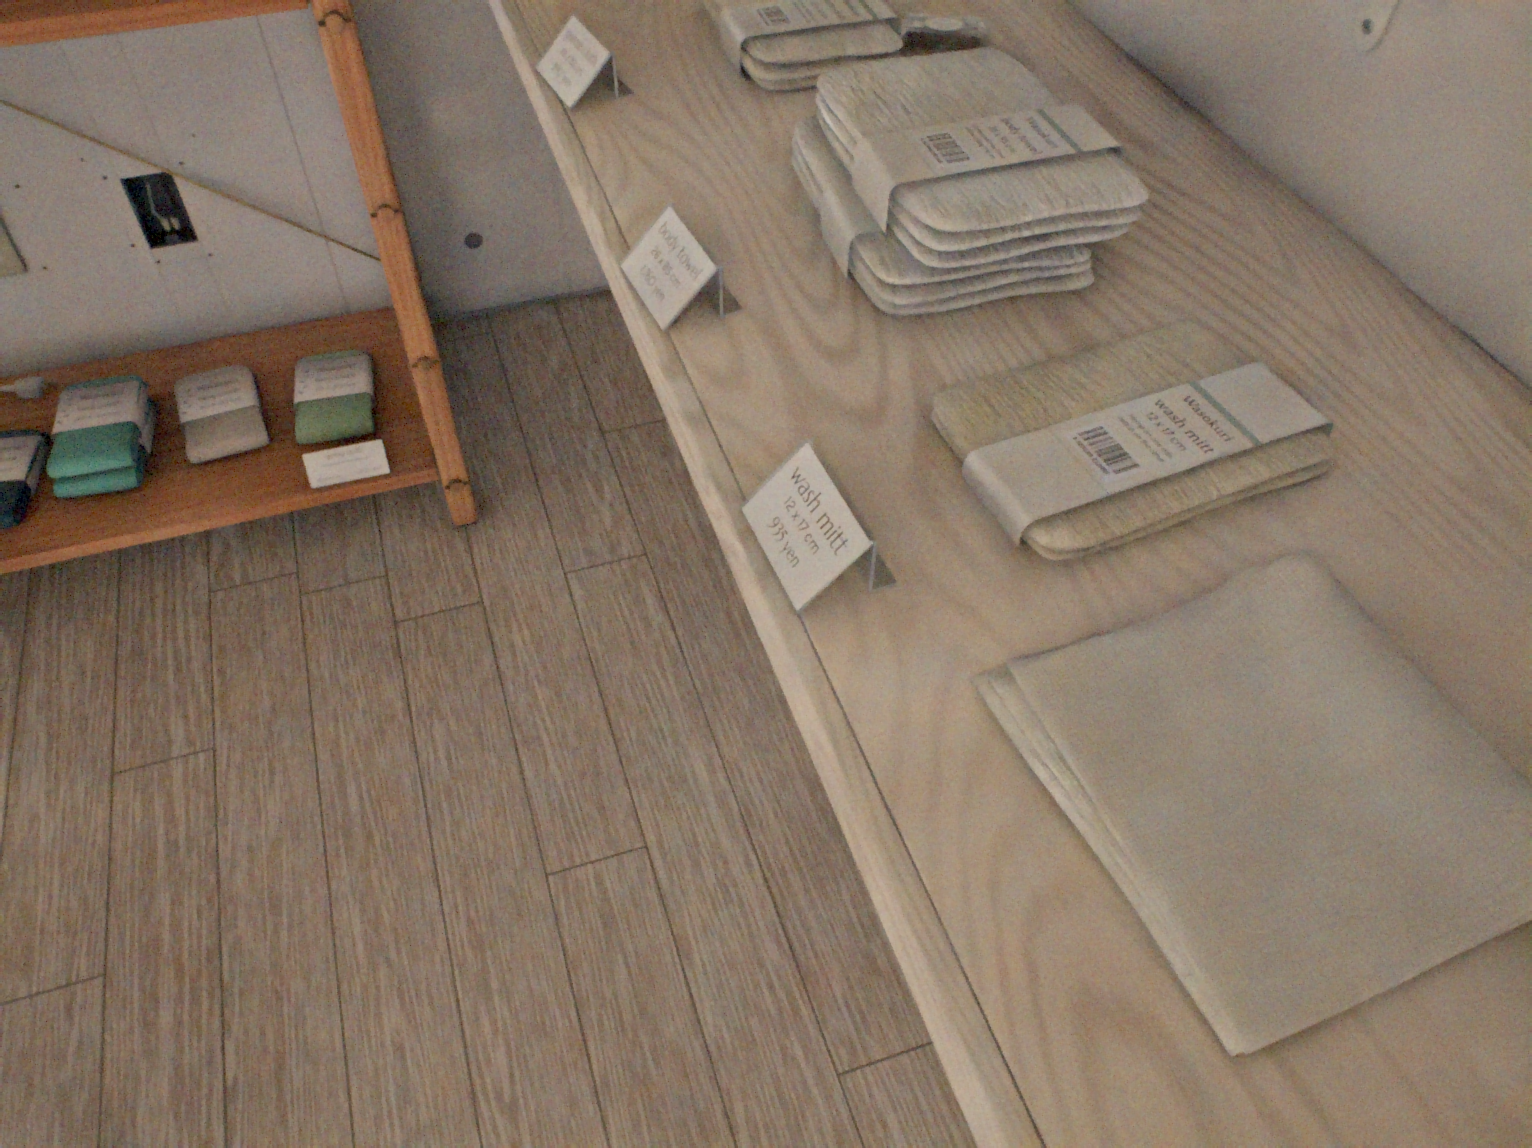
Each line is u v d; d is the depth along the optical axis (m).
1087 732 0.455
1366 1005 0.392
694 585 1.460
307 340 1.606
